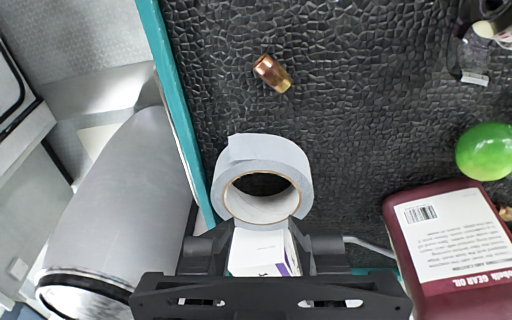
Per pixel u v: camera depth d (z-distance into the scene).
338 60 0.239
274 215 0.345
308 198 0.302
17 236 1.462
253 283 0.143
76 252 0.817
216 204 0.334
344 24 0.218
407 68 0.231
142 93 1.373
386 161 0.302
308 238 0.180
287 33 0.232
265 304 0.147
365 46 0.226
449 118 0.253
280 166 0.279
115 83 1.356
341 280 0.151
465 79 0.186
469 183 0.280
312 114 0.281
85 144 1.671
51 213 1.708
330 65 0.244
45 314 4.360
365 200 0.347
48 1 1.121
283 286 0.140
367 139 0.288
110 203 0.909
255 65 0.251
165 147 1.138
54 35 1.228
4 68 1.282
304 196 0.301
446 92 0.236
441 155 0.282
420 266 0.258
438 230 0.268
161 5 0.233
